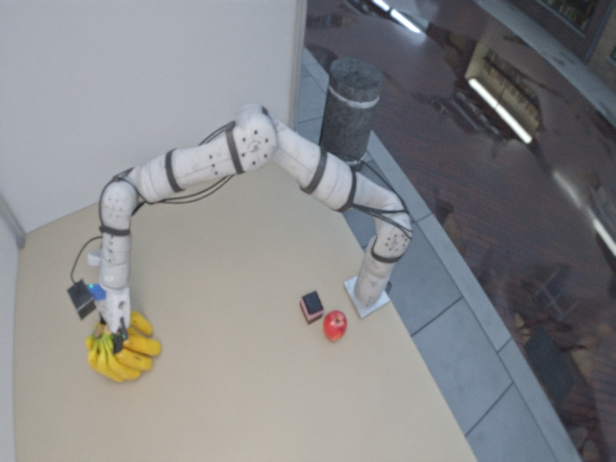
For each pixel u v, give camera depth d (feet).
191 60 3.285
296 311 3.259
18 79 2.288
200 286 3.272
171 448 2.393
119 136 3.341
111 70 2.843
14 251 2.994
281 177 4.245
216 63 3.472
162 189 1.946
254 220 3.817
